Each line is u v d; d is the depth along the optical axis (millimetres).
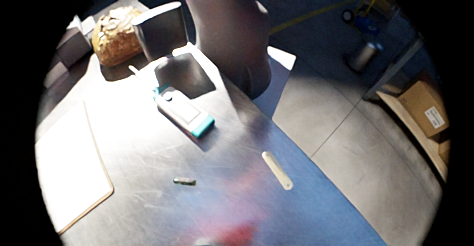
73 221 207
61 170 234
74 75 319
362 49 1382
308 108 1391
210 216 239
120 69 328
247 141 285
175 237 224
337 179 1187
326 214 249
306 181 267
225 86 323
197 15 277
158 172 257
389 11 2056
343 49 1743
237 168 268
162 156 266
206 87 319
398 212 1106
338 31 1882
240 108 307
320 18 1957
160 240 221
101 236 210
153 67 332
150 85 301
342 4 2254
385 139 1345
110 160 256
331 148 1274
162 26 269
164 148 271
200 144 278
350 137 1322
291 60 549
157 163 262
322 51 1683
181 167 262
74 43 292
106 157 257
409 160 1287
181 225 231
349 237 236
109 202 232
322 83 1508
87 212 218
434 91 1019
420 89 1050
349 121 1379
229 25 286
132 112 291
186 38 321
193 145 277
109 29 271
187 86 318
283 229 239
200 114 275
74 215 210
